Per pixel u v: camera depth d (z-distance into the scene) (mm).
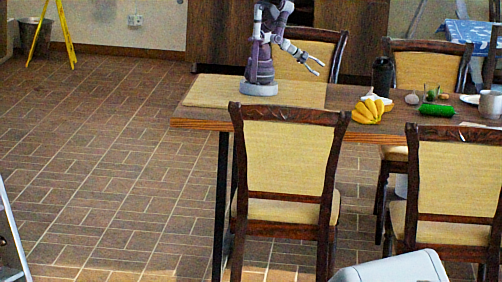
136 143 7271
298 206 4795
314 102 5243
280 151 4602
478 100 5504
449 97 5561
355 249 5734
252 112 4532
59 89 8481
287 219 4740
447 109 5165
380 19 8934
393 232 4788
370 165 7117
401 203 4915
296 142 4577
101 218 5941
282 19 5154
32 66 9141
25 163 6744
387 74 5360
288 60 6146
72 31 9689
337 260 5580
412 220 4563
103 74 9023
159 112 8026
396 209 4854
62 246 5541
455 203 4529
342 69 9057
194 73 9242
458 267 5586
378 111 4984
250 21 9026
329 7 8945
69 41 9223
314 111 4506
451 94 5624
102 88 8588
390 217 4949
